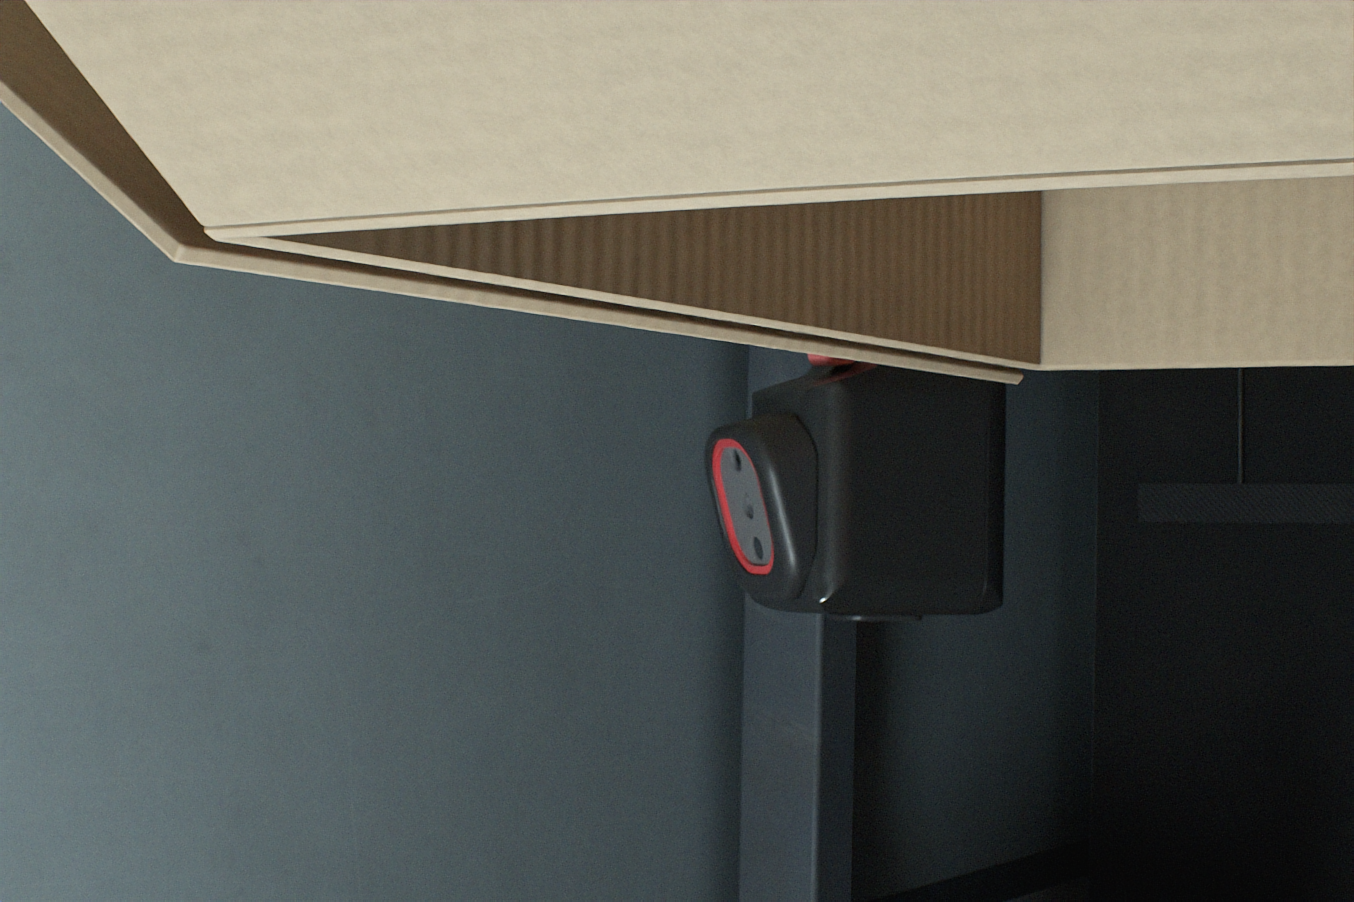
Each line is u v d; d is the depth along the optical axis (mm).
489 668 1112
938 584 898
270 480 978
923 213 574
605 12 306
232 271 958
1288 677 1645
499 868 1118
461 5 313
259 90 341
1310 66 276
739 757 1317
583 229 459
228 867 954
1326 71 275
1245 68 279
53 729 870
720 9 299
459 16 315
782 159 318
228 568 956
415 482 1064
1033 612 1682
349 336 1023
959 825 1573
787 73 305
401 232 414
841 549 885
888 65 298
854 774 1439
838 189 323
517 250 442
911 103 302
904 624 1499
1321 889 1628
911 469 895
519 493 1134
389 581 1047
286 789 986
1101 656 1706
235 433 960
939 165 309
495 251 436
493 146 334
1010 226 614
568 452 1170
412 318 1062
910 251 568
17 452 855
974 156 306
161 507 922
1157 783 1684
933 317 578
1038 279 627
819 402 888
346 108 338
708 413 1288
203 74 342
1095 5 279
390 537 1048
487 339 1112
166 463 924
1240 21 274
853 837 1438
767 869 1280
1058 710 1725
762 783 1284
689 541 1270
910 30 292
